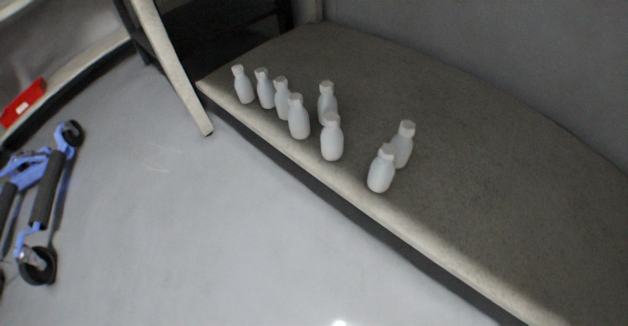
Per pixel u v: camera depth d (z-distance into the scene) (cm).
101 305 38.0
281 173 60.2
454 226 32.0
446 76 55.4
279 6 81.1
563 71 37.5
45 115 98.6
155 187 59.4
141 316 37.9
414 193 36.1
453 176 37.4
